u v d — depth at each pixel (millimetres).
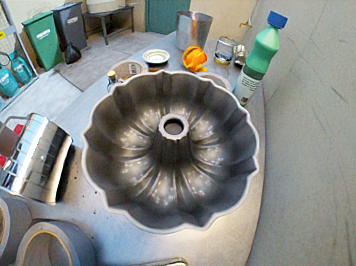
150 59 433
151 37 2585
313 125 164
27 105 816
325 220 61
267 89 433
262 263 81
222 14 2014
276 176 201
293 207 119
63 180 131
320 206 80
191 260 99
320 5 188
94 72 1514
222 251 114
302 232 75
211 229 144
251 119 333
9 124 540
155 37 2612
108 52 1924
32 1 726
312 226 70
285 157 204
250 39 1290
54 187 94
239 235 137
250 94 323
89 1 1536
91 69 1544
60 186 121
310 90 199
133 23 2530
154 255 97
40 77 1176
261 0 1247
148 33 2734
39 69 1276
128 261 77
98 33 2467
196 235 134
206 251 114
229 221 156
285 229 102
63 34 1393
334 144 108
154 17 2517
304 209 99
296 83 258
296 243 70
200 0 1963
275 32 230
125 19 2633
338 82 130
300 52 268
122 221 126
